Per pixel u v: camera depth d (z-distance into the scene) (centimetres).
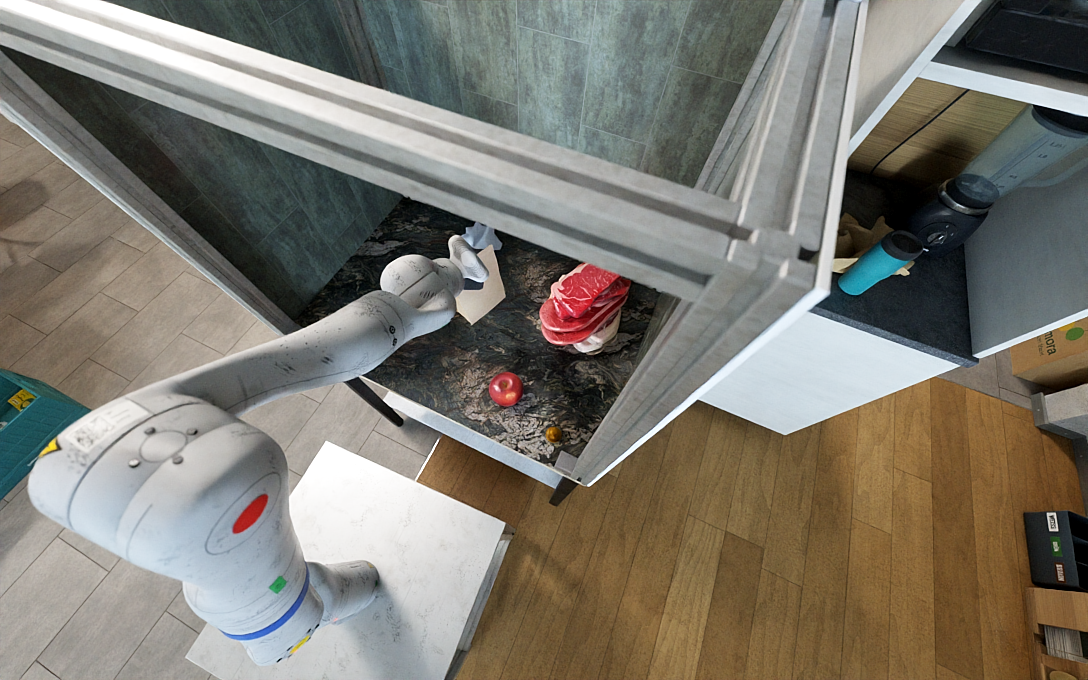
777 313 19.3
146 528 20.5
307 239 93.9
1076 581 140.1
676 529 159.1
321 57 79.4
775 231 18.7
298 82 24.1
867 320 100.1
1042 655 138.9
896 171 121.9
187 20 58.1
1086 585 150.7
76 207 236.0
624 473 169.0
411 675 72.3
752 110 61.0
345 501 86.0
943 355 97.3
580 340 90.1
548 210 20.3
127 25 26.8
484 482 166.4
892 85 62.3
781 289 18.0
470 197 22.8
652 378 30.5
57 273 213.3
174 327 198.9
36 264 215.9
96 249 221.4
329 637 74.8
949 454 174.9
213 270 72.3
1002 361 197.0
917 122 110.1
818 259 18.0
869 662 140.0
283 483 28.0
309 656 73.4
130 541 20.6
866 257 95.8
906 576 152.6
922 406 185.2
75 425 21.8
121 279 212.1
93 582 147.6
